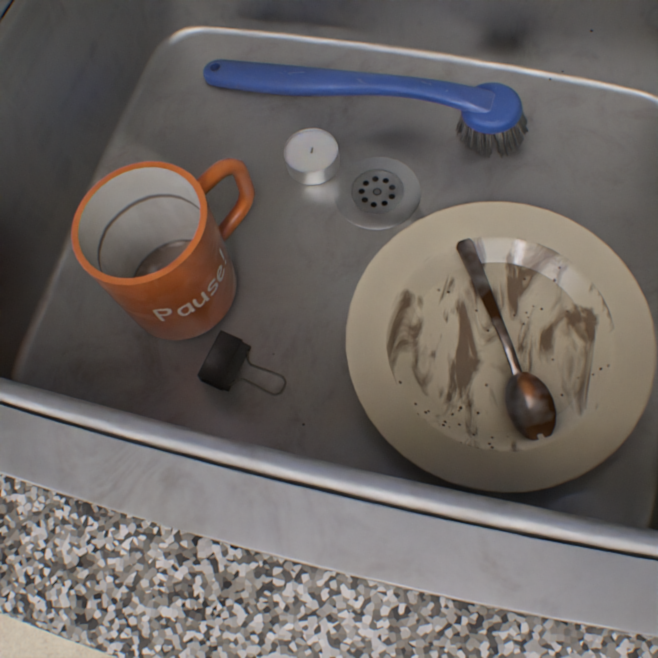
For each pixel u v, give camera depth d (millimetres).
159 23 546
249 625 249
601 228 470
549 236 452
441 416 421
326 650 244
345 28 534
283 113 526
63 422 285
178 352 459
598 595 241
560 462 396
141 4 516
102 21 473
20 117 411
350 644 244
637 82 503
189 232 471
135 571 259
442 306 452
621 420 402
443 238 457
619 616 238
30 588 259
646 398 404
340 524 259
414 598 249
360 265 473
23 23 389
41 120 434
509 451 404
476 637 241
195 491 268
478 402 426
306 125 520
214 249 407
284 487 266
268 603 252
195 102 538
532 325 442
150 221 453
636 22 450
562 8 459
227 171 415
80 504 271
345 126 517
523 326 442
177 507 266
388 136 511
